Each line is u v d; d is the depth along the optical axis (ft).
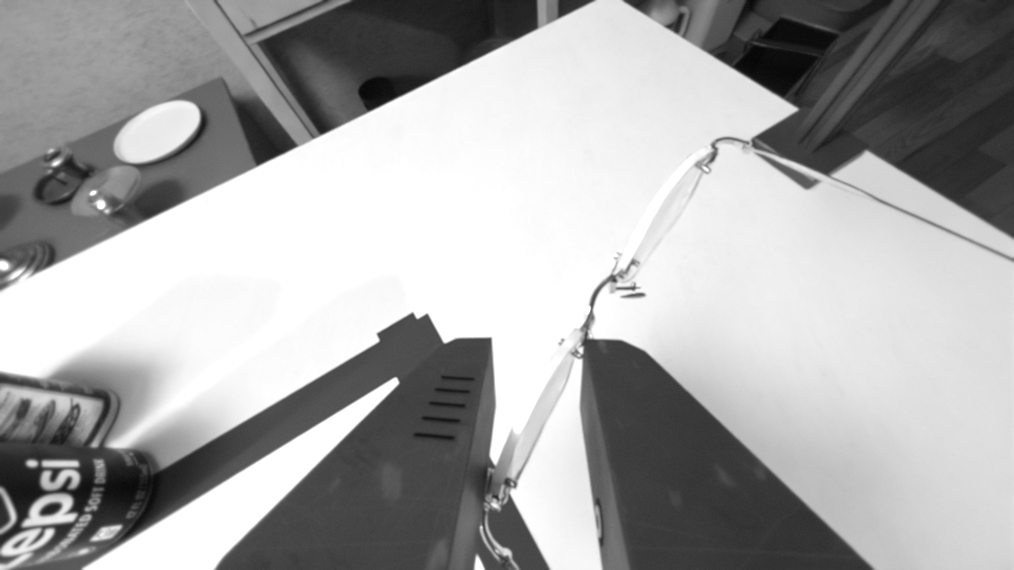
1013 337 0.757
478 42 3.430
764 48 3.223
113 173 2.139
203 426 0.870
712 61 1.224
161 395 0.918
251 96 3.205
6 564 0.619
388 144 1.227
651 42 1.303
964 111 3.902
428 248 1.022
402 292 0.969
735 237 0.929
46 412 0.778
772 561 0.167
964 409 0.712
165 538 0.773
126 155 2.524
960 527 0.637
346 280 1.006
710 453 0.219
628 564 0.168
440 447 0.230
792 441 0.720
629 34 1.337
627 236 0.966
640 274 0.914
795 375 0.772
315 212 1.130
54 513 0.645
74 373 0.975
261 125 3.415
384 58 3.544
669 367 0.807
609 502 0.212
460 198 1.088
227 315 1.000
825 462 0.699
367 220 1.092
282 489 0.788
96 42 2.512
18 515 0.602
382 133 1.255
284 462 0.812
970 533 0.632
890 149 3.800
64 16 2.361
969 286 0.811
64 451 0.700
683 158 1.059
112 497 0.729
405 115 1.283
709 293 0.872
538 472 0.746
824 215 0.927
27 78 2.472
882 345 0.778
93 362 0.983
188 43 2.750
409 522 0.190
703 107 1.137
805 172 0.364
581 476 0.734
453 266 0.987
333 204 1.136
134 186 2.076
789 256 0.890
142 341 0.995
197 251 1.114
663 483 0.202
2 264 2.072
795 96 3.001
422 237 1.041
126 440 0.877
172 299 1.045
